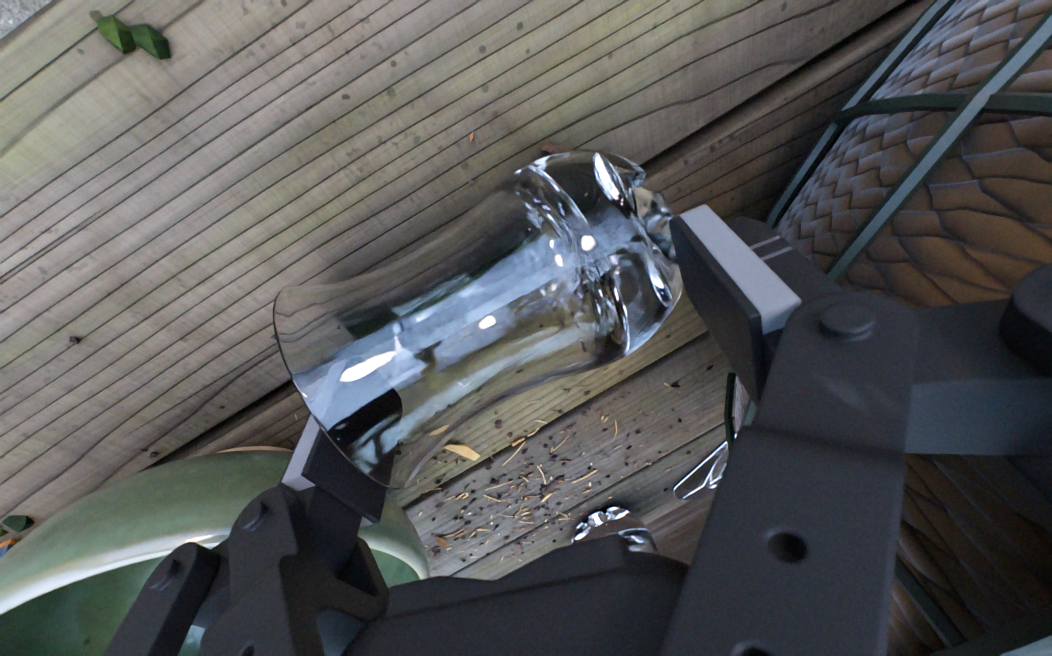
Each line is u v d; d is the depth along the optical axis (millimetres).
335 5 85
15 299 100
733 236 70
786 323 52
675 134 128
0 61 76
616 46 107
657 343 191
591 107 114
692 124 127
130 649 66
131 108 85
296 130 96
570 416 209
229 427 149
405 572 159
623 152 126
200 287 111
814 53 126
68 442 128
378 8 87
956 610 74
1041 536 61
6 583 86
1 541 143
